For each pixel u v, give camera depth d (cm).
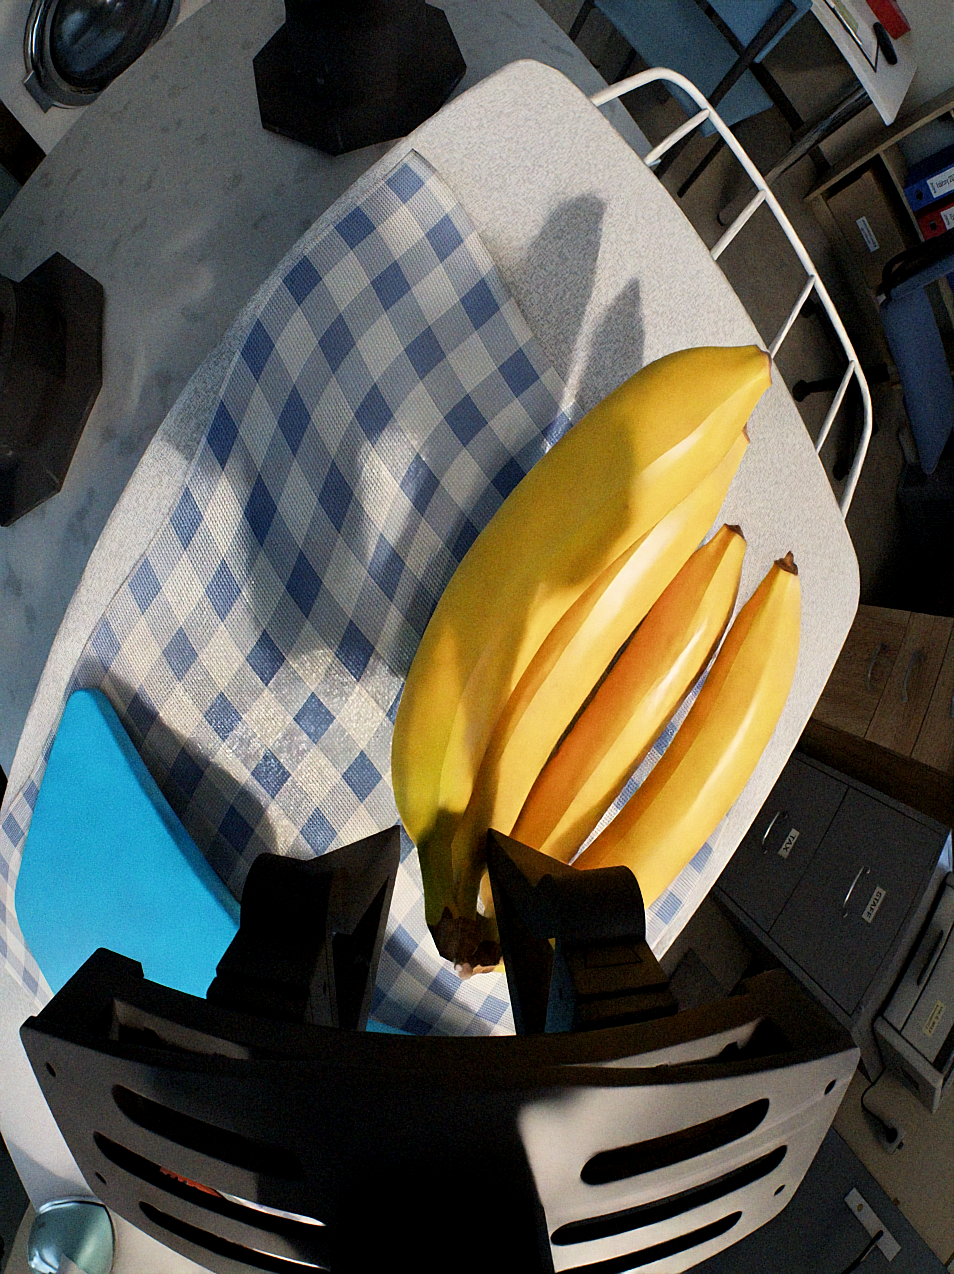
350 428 17.9
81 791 15.6
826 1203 50.4
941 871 64.1
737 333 20.5
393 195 16.6
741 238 109.0
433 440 18.5
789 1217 55.3
